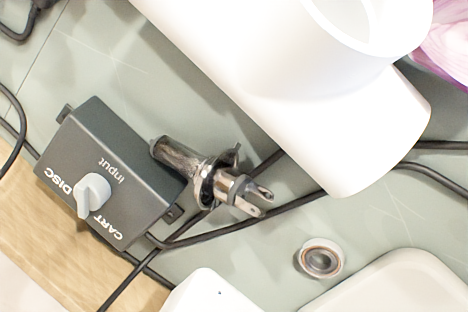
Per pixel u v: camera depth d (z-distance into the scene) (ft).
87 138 1.061
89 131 1.058
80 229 1.317
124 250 1.215
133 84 1.088
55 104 1.193
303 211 1.109
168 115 1.099
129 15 1.006
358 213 1.064
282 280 1.235
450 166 0.940
